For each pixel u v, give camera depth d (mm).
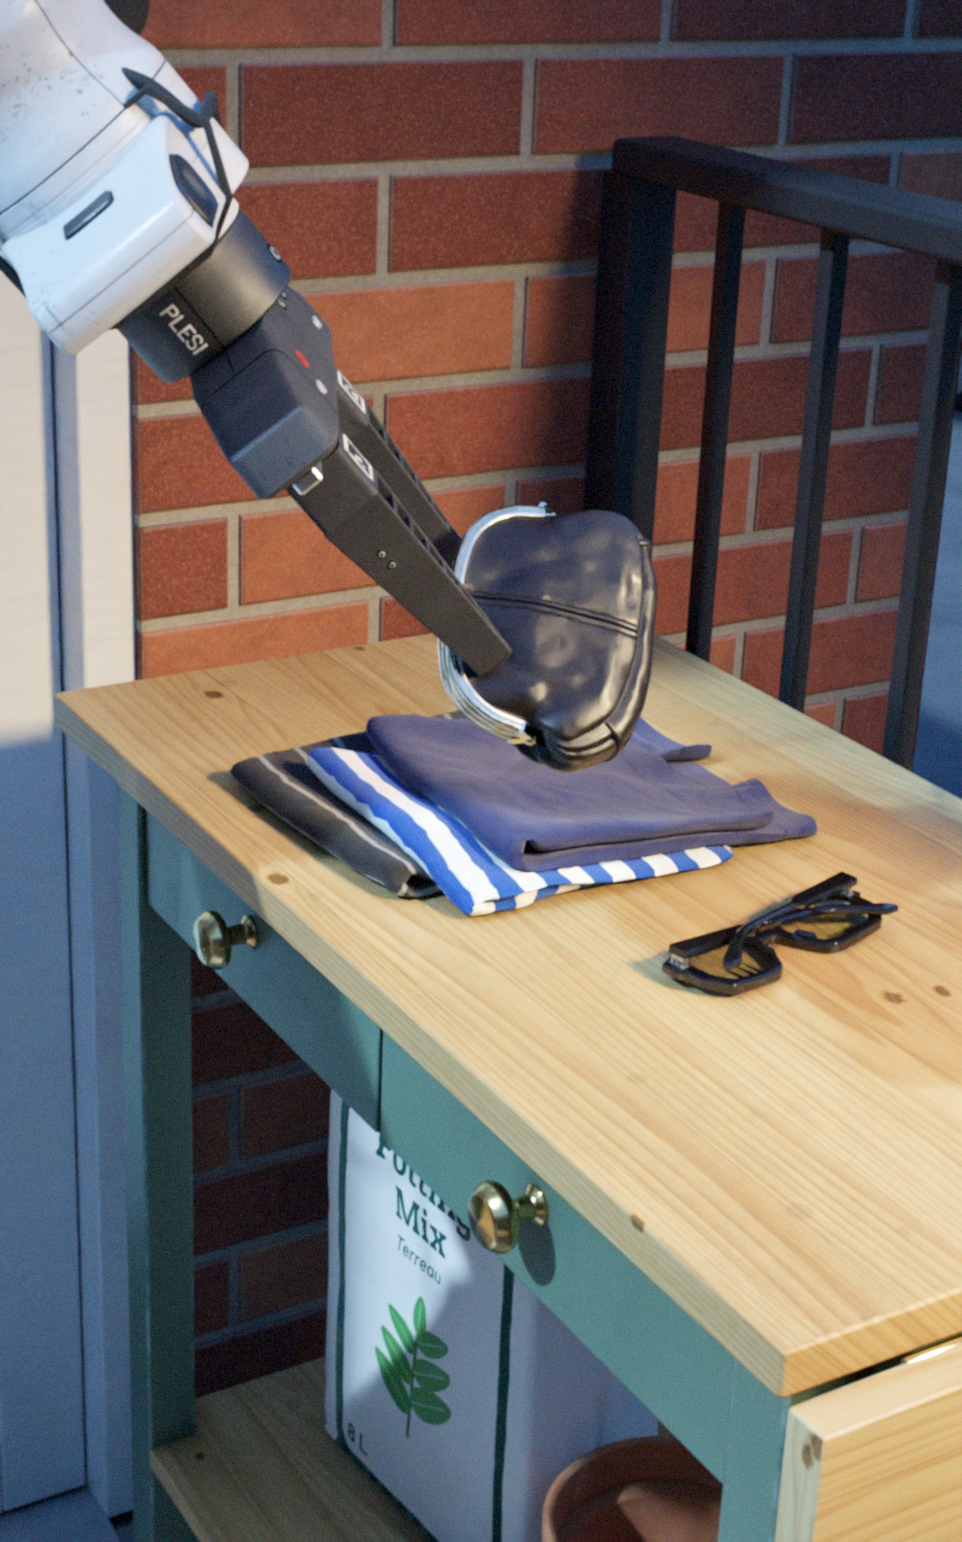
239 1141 1787
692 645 1657
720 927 1194
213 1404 1682
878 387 1856
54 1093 1735
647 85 1647
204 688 1484
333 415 808
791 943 1175
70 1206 1778
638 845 1242
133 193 757
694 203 1701
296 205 1538
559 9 1589
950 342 1384
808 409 1501
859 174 1771
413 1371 1520
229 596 1619
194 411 1557
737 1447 960
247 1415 1672
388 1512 1583
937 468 1413
